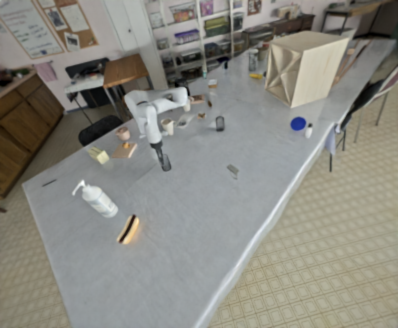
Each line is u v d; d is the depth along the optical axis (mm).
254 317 1157
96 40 3240
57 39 3147
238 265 732
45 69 3326
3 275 1641
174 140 1378
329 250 1343
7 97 2672
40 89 3356
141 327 640
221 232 825
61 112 3763
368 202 1543
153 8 3117
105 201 910
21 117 2803
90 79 2966
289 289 1224
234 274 741
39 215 1082
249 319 1154
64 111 3979
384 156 1838
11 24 2914
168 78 3646
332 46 1172
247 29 3483
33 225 1974
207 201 953
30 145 2833
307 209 1584
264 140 1209
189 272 733
